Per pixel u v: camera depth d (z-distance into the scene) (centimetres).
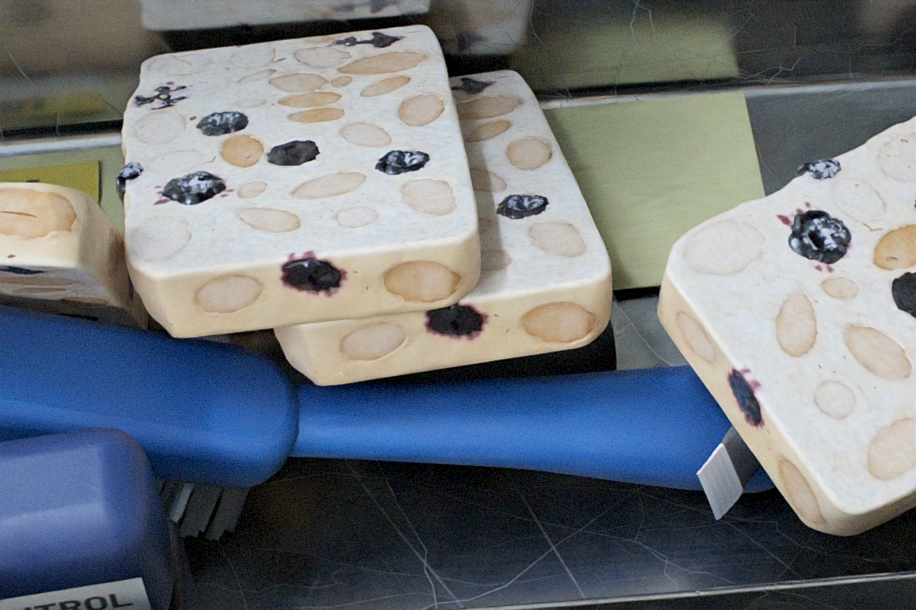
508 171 44.7
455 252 39.9
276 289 39.9
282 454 41.3
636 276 47.1
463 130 46.5
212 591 43.6
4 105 49.3
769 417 40.1
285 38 48.2
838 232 42.1
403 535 44.1
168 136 44.1
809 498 40.0
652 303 47.1
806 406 40.2
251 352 42.1
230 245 40.2
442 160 42.3
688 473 42.5
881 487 39.6
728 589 36.5
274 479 45.0
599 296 41.1
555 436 42.2
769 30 48.9
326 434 41.7
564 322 41.2
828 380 40.5
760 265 41.6
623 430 42.3
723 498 41.4
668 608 36.7
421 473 44.9
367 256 39.7
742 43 49.2
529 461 42.3
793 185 42.7
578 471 42.5
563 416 42.4
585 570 43.5
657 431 42.4
